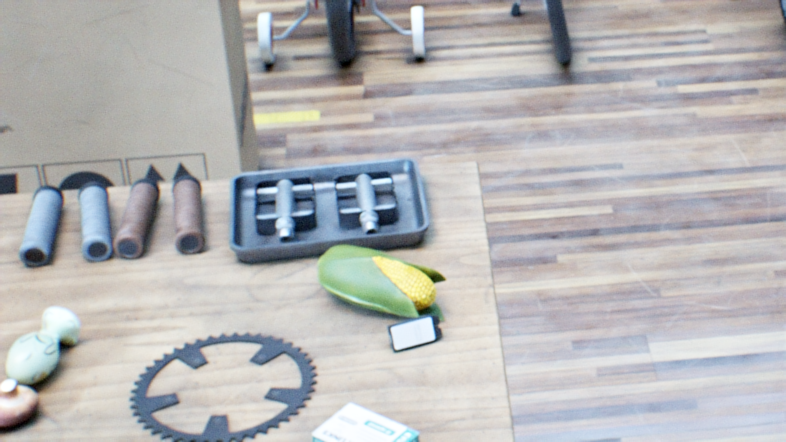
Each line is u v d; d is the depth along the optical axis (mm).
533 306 3314
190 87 3313
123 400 1665
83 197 1946
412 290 1755
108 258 1886
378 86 4129
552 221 3587
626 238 3528
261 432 1620
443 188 2018
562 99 4068
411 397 1668
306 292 1828
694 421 3003
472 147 3865
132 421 1636
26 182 3364
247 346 1742
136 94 3304
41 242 1859
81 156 3353
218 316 1789
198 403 1661
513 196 3676
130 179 3394
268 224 1915
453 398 1667
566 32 4055
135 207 1919
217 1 3233
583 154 3836
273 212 1967
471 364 1715
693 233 3545
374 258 1775
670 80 4154
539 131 3930
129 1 3208
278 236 1902
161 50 3266
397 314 1772
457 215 1964
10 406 1619
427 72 4194
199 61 3289
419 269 1782
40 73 3254
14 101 3275
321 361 1720
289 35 4379
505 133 3922
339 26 4069
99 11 3209
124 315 1791
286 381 1691
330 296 1821
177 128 3353
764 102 4053
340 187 1981
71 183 3379
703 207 3635
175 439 1609
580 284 3380
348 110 4021
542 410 3031
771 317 3280
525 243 3512
